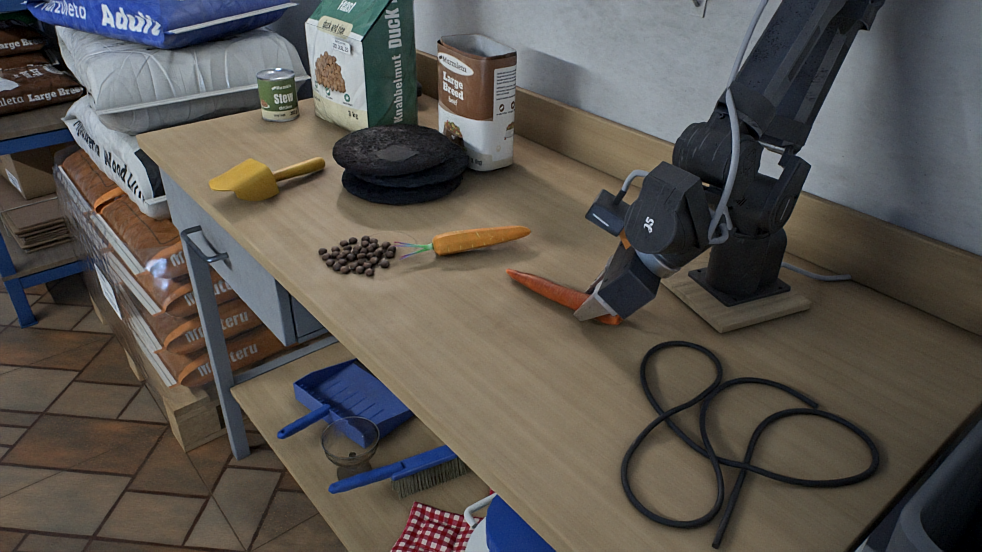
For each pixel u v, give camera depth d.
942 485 0.508
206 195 1.121
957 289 0.830
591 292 0.858
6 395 1.967
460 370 0.763
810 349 0.803
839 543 0.581
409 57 1.306
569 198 1.131
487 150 1.182
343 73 1.286
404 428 1.554
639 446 0.671
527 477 0.636
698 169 0.718
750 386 0.747
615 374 0.761
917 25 0.797
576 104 1.254
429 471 1.449
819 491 0.627
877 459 0.653
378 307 0.862
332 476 1.434
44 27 4.377
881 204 0.893
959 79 0.782
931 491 0.502
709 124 0.718
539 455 0.659
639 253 0.762
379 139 1.134
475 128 1.165
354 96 1.293
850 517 0.604
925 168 0.839
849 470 0.649
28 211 2.315
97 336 2.202
